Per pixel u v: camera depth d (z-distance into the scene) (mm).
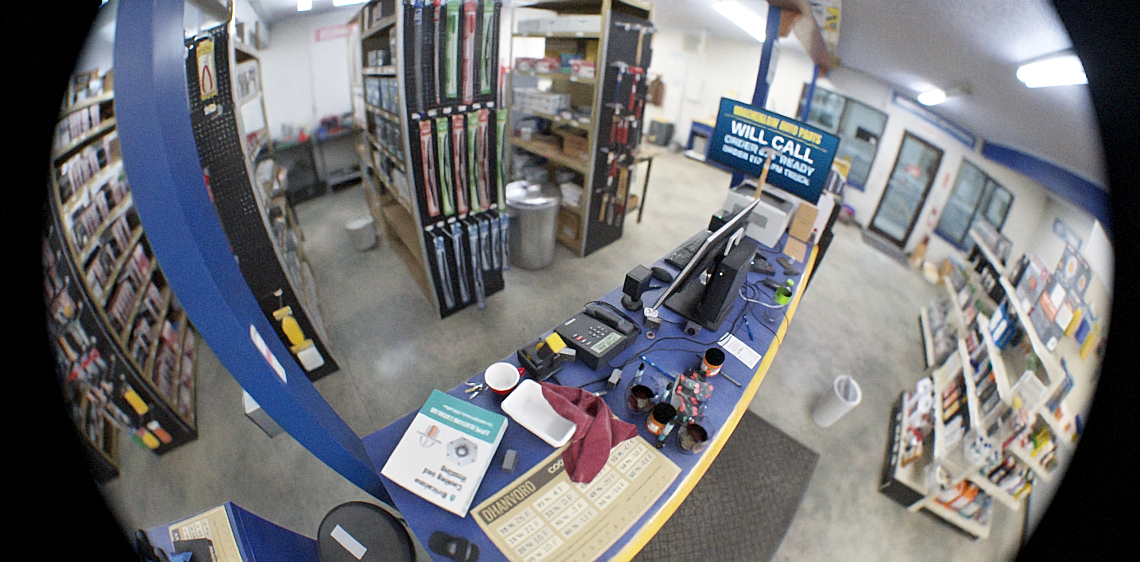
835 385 1615
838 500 1186
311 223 3294
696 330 1071
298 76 3124
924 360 2022
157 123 141
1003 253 1175
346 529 572
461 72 1589
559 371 936
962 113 2019
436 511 544
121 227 588
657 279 1349
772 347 1083
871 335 2422
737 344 1061
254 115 2850
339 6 2794
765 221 1631
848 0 1319
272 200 1921
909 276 3457
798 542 1030
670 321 1147
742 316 1187
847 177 4670
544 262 2949
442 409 725
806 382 2017
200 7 462
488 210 2211
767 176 1708
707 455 741
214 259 317
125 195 650
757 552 1038
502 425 714
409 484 543
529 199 2543
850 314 2693
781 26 1409
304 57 3044
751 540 1109
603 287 2840
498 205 2109
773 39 1484
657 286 1294
